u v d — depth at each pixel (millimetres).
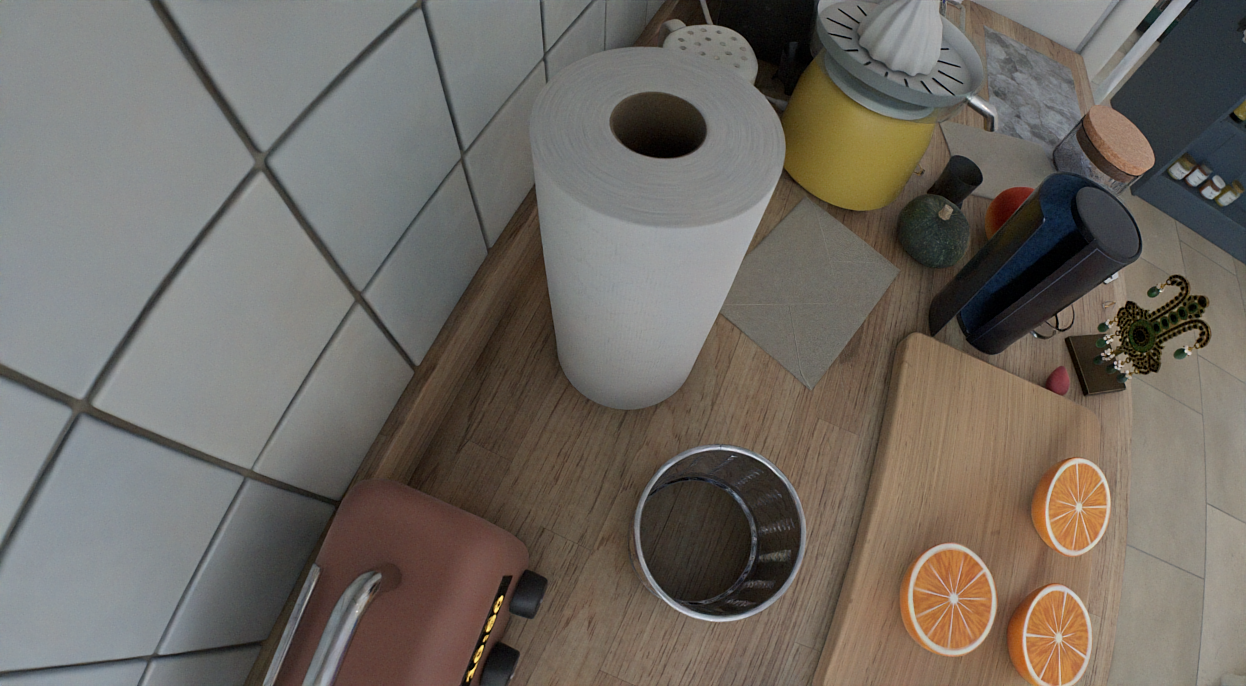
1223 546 1113
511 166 362
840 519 369
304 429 253
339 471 301
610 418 403
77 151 103
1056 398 382
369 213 239
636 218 198
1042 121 559
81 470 133
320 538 308
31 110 88
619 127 238
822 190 467
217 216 160
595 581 355
